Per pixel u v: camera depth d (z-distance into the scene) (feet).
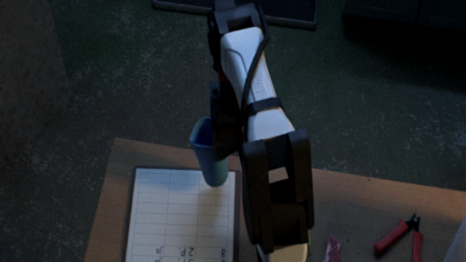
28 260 6.607
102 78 7.889
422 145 7.415
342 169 7.234
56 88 7.327
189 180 4.137
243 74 2.879
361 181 4.161
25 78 6.841
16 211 6.906
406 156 7.333
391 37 8.296
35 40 6.700
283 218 2.710
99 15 8.449
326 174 4.187
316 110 7.663
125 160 4.228
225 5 3.400
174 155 4.252
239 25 3.084
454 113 7.663
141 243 3.900
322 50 8.162
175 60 8.050
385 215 4.032
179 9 8.455
